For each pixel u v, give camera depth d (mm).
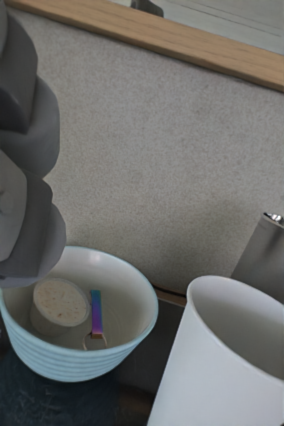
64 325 211
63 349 155
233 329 193
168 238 445
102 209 442
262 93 357
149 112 382
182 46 327
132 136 396
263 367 175
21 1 331
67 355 156
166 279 473
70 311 230
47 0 327
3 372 200
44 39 367
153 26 323
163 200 424
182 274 465
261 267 219
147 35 327
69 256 282
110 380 221
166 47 329
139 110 383
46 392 195
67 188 437
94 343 242
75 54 368
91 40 360
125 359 246
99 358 165
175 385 151
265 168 389
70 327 227
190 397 139
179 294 449
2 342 224
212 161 395
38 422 175
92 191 433
